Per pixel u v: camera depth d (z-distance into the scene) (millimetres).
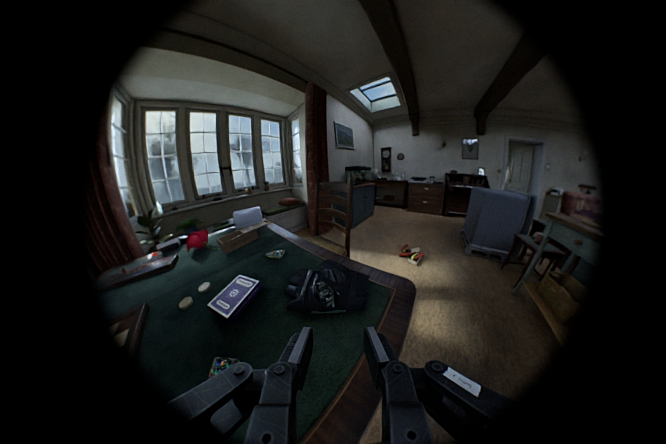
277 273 251
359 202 2182
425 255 1238
